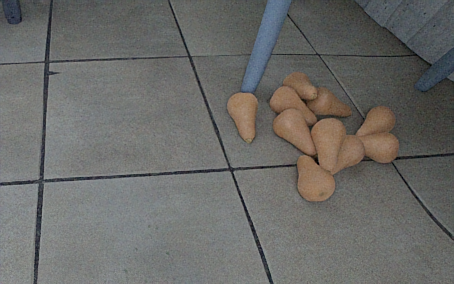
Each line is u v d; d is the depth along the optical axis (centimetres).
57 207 65.9
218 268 59.0
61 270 58.4
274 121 76.6
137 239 62.1
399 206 66.9
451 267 59.2
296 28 107.9
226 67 93.8
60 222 64.0
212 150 75.4
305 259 60.1
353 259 59.9
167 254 60.4
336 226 64.1
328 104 78.4
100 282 57.2
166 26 106.2
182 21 107.9
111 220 64.4
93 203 66.6
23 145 75.3
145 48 98.7
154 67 93.3
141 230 63.2
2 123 79.4
